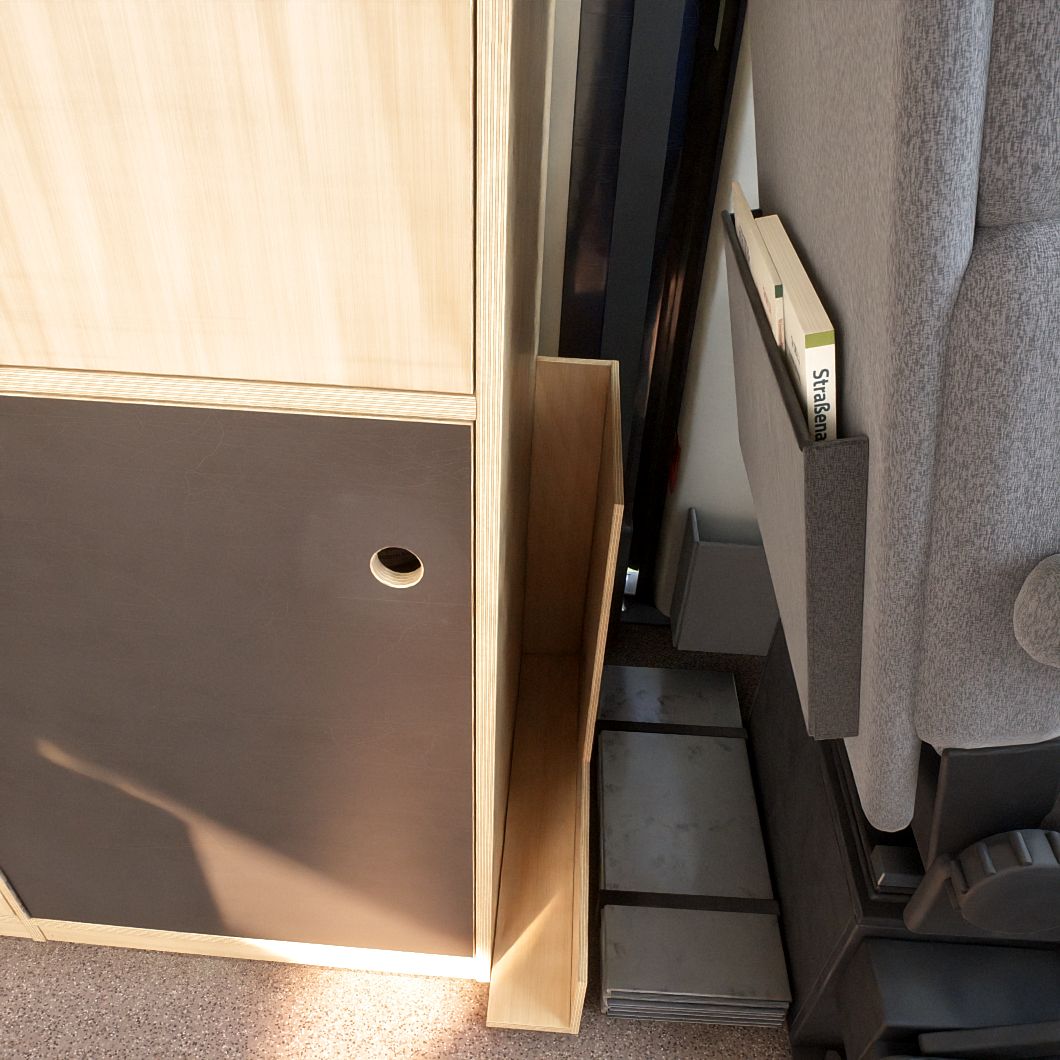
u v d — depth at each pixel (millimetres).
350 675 634
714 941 914
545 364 984
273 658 628
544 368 987
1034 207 346
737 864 986
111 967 919
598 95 895
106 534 565
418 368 475
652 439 1276
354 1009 897
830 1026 852
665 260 1011
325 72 386
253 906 856
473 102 394
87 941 934
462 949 882
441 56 379
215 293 455
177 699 664
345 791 724
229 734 687
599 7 846
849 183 423
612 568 816
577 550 1149
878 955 724
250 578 580
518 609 1007
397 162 408
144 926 898
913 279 364
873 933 736
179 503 545
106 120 404
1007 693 492
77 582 593
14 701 679
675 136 924
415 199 419
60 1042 859
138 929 904
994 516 419
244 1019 884
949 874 586
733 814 1038
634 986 874
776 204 664
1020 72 315
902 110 331
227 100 396
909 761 557
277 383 489
